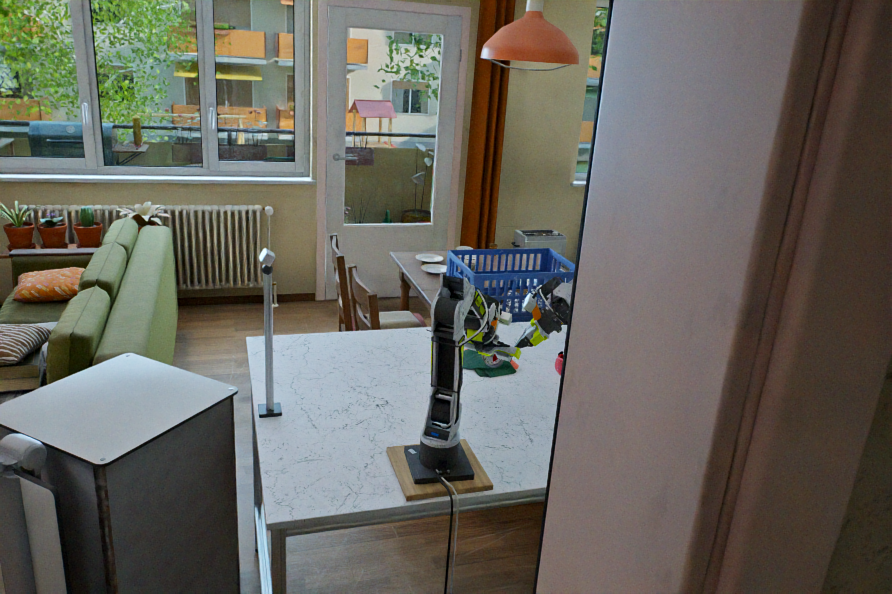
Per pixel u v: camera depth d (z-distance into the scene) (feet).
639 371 1.153
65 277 12.202
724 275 0.949
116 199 14.963
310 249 16.563
